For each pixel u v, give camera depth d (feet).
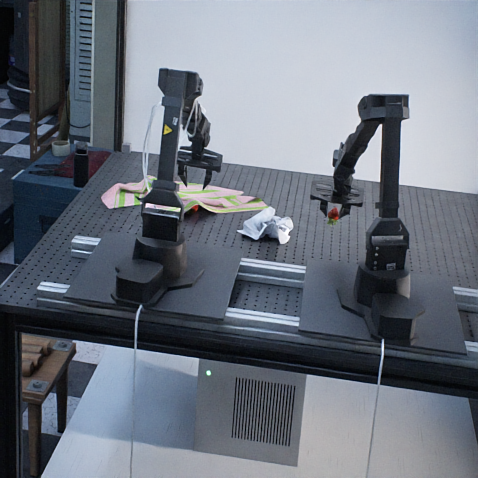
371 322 6.846
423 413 10.434
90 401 10.098
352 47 9.977
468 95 9.974
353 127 10.252
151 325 6.935
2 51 24.954
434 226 9.289
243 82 10.257
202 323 6.921
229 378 9.116
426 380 6.854
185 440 9.591
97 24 16.272
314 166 10.452
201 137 8.360
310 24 9.960
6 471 7.607
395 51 9.930
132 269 6.962
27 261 7.764
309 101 10.226
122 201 9.178
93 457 9.205
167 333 6.942
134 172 10.016
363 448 9.725
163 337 6.995
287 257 8.286
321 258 8.342
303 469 9.311
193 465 9.221
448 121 10.091
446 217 9.551
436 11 9.743
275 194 9.754
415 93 10.043
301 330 6.722
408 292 7.110
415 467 9.500
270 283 7.746
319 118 10.271
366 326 6.850
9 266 14.902
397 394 10.755
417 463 9.565
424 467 9.513
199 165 8.542
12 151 20.098
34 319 7.094
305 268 7.755
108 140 16.912
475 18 9.713
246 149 10.496
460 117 10.060
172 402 10.212
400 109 6.934
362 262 7.191
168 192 7.195
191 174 10.111
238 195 9.503
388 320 6.604
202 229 8.715
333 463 9.444
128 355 11.050
